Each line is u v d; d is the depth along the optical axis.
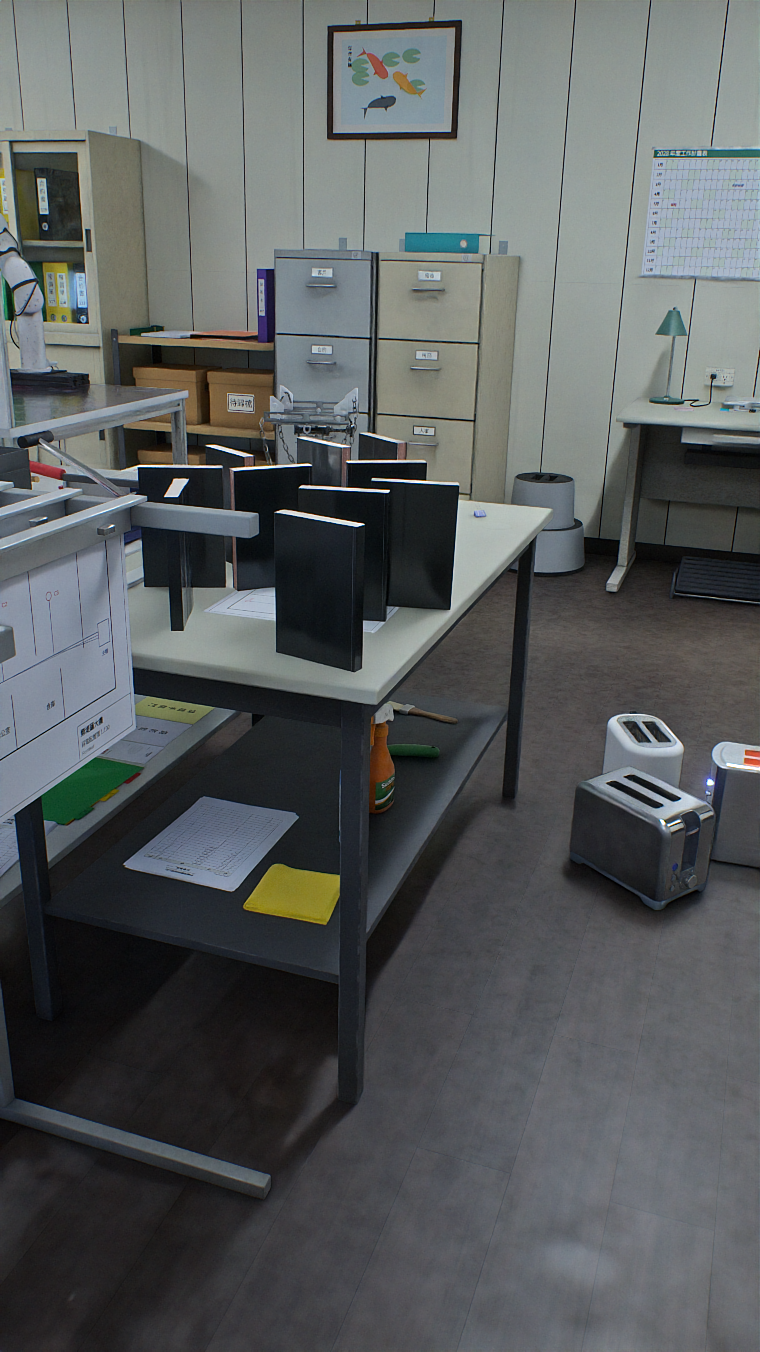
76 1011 1.989
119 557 1.283
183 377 5.199
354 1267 1.499
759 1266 1.516
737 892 2.420
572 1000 2.052
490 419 4.759
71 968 2.108
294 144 5.025
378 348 4.602
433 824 2.184
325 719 1.571
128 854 2.047
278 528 1.540
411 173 4.898
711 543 5.003
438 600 1.819
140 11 5.055
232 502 1.851
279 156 5.066
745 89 4.370
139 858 2.028
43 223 5.212
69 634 1.208
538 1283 1.482
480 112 4.720
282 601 1.575
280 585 1.568
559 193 4.723
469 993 2.065
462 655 3.825
